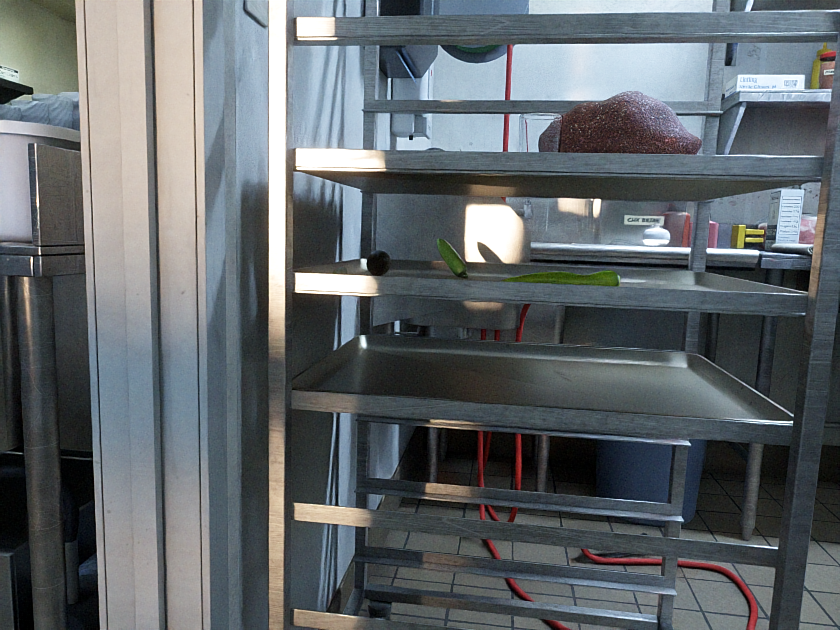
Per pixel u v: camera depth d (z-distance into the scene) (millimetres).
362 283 792
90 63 675
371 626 852
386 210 1442
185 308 696
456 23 736
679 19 702
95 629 1069
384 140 1643
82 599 1088
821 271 696
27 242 854
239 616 857
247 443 853
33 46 6830
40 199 755
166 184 680
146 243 678
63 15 7186
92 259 705
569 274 922
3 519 1503
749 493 1967
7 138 809
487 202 1408
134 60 653
